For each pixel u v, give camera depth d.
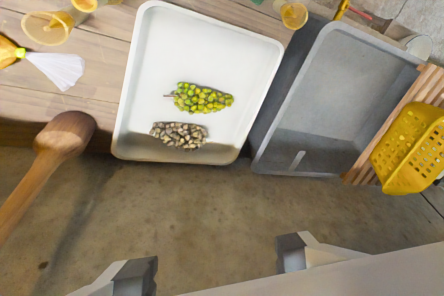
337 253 0.075
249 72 0.589
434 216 0.959
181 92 0.524
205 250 0.495
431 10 1.707
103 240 0.438
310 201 0.744
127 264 0.080
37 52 0.436
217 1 0.488
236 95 0.611
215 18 0.503
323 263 0.077
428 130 0.612
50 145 0.430
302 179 0.820
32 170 0.391
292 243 0.087
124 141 0.572
